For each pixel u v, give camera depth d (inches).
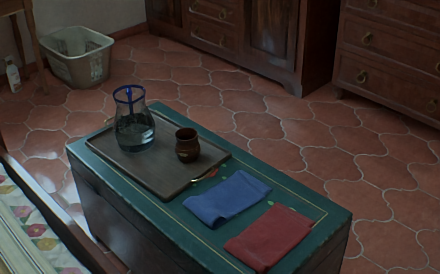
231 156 59.23
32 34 102.21
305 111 104.37
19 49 114.75
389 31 88.42
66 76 120.15
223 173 56.71
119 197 53.84
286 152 91.25
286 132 97.27
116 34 140.06
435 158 88.94
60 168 87.26
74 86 114.95
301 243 46.88
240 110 104.89
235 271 43.94
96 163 58.55
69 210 77.35
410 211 76.31
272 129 98.26
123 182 55.33
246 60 116.53
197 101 108.50
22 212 46.48
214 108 105.71
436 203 77.74
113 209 57.40
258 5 104.19
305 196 52.99
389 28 88.11
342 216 50.11
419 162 87.95
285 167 87.23
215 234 48.13
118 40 141.73
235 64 125.40
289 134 96.59
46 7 118.50
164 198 51.91
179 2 125.46
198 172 56.45
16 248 41.01
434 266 65.78
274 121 100.90
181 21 129.06
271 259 44.93
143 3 143.09
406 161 88.27
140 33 146.30
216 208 50.74
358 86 100.85
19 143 94.57
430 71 85.57
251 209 51.30
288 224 49.01
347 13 94.03
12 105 108.53
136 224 53.59
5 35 112.75
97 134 62.82
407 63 88.83
